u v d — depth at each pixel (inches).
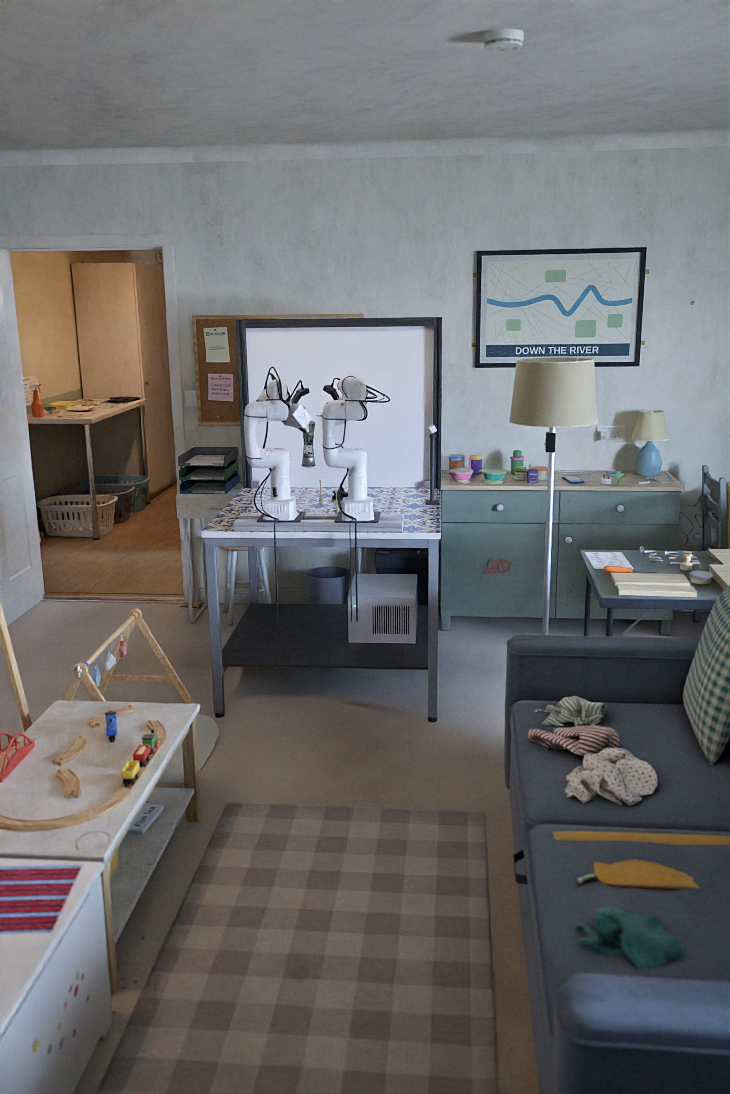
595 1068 63.84
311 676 184.26
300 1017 98.53
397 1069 91.93
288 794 141.58
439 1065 92.33
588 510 197.00
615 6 104.85
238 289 209.81
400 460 190.23
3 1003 75.97
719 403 206.09
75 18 106.48
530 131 188.68
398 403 187.48
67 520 289.43
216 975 104.67
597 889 88.87
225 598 219.48
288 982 103.44
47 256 303.23
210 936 110.90
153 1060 93.49
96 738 122.67
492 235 202.06
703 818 100.64
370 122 175.20
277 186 203.77
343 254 205.88
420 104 158.64
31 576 225.30
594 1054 63.60
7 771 113.48
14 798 108.60
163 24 109.08
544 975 79.48
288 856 126.06
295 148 200.68
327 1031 96.65
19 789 110.53
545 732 116.11
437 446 187.74
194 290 210.77
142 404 322.50
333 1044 95.02
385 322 182.68
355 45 119.43
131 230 208.91
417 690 177.19
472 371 209.34
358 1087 89.98
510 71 135.39
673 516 195.65
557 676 129.80
